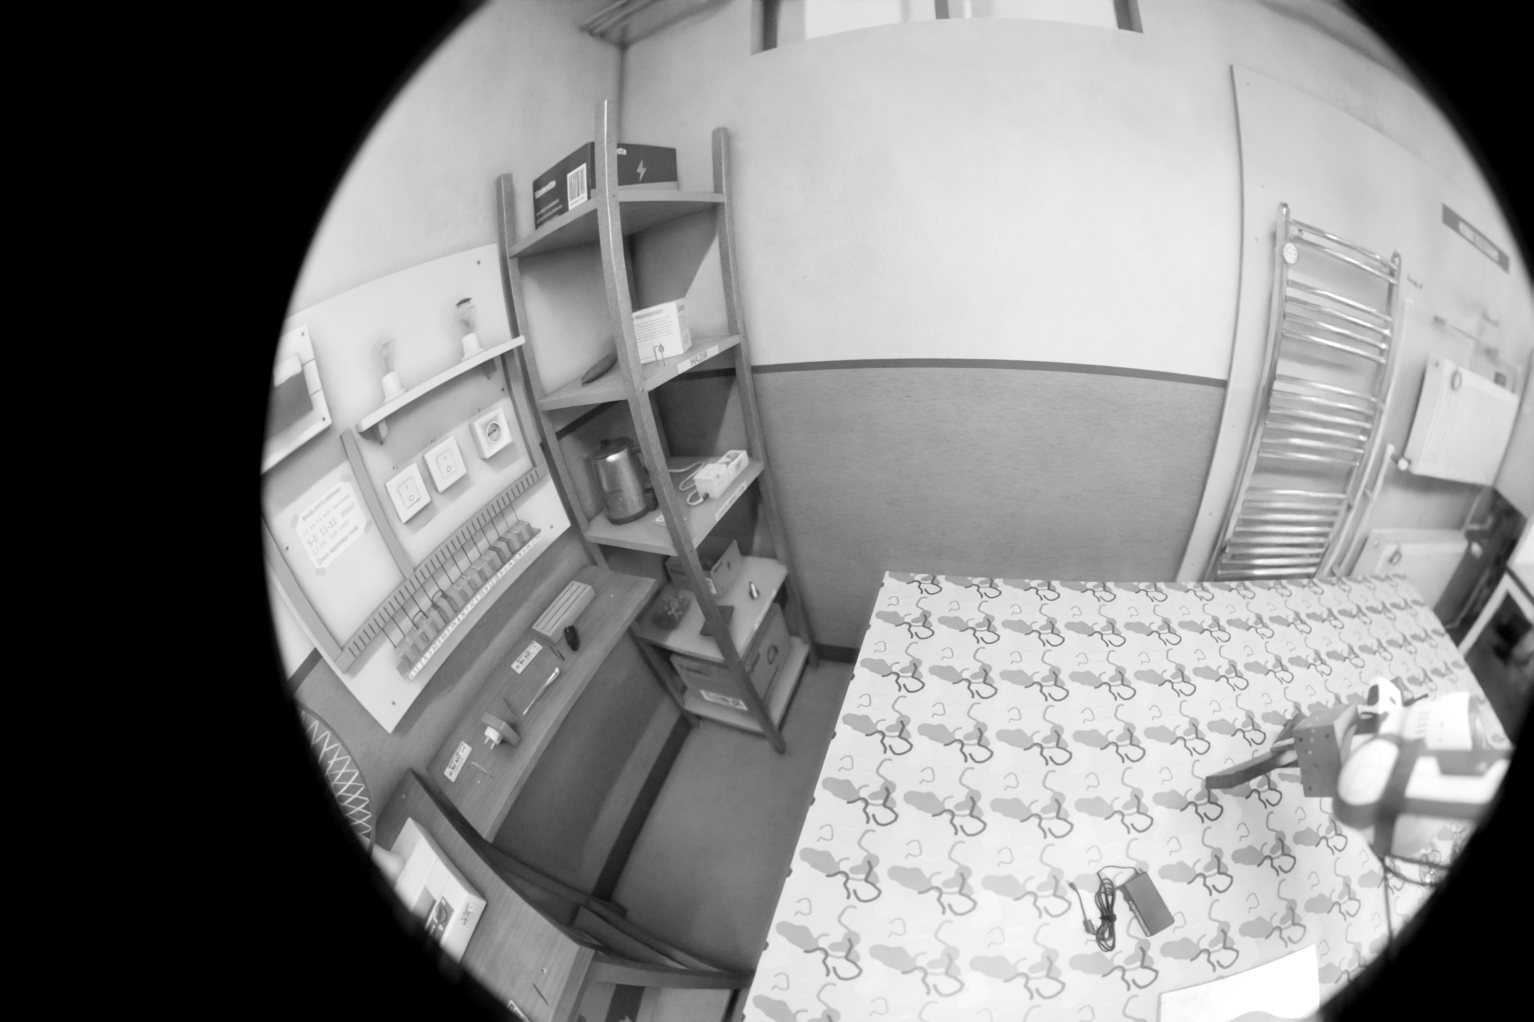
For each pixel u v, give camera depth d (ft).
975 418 3.826
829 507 4.557
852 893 1.629
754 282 3.474
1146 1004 0.834
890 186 2.921
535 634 2.533
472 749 1.524
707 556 4.938
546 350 2.699
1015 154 2.636
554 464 2.872
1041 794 2.094
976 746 2.431
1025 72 2.225
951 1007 1.032
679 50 2.220
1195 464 3.642
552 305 2.655
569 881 2.135
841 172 2.896
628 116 2.600
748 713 4.563
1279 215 2.096
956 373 3.650
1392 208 1.702
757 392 4.022
